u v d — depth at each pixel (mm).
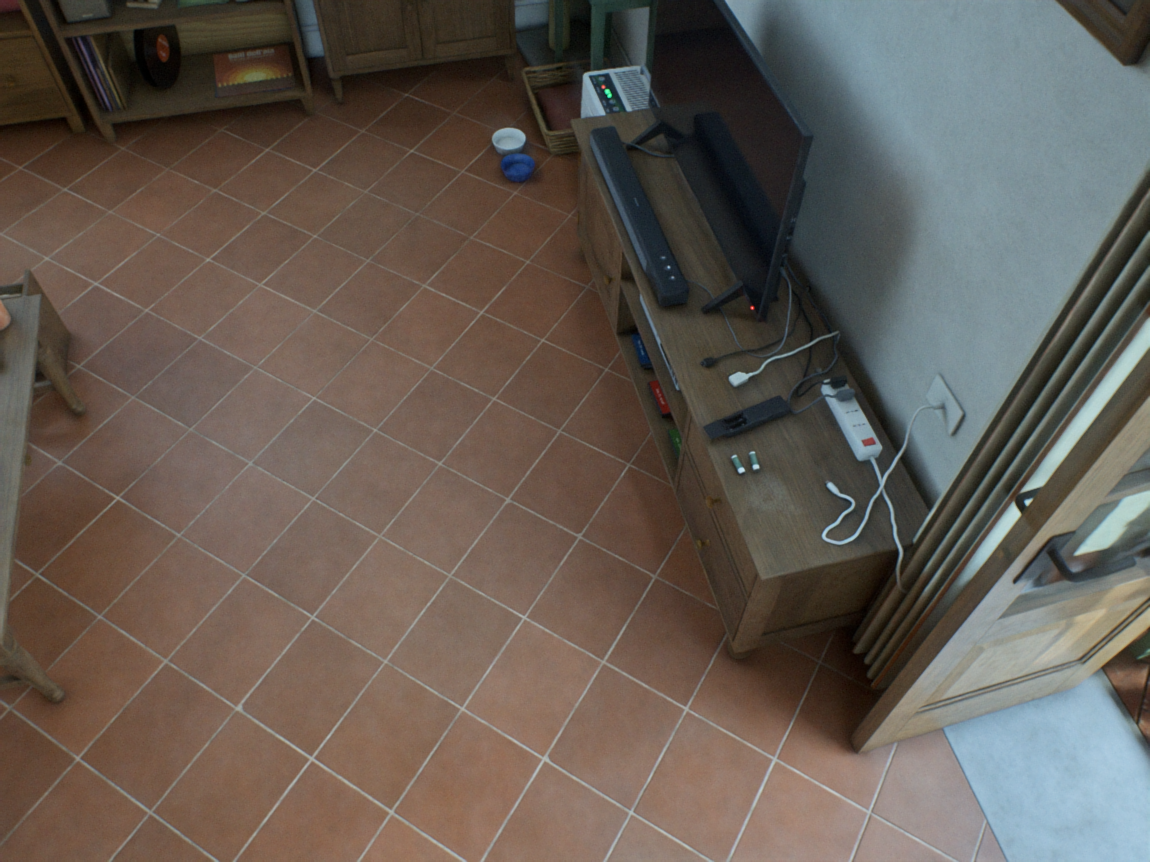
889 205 2160
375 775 2313
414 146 3799
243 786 2293
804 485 2168
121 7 3501
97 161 3718
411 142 3815
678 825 2251
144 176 3667
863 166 2241
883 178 2163
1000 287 1822
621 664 2493
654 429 2819
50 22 3361
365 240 3463
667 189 2793
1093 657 2243
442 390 3043
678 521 2758
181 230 3484
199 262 3384
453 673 2472
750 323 2471
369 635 2533
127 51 3900
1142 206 1275
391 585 2623
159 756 2333
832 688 2460
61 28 3412
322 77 4080
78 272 3346
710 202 2560
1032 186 1679
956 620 1749
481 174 3699
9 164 3701
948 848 2228
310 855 2201
